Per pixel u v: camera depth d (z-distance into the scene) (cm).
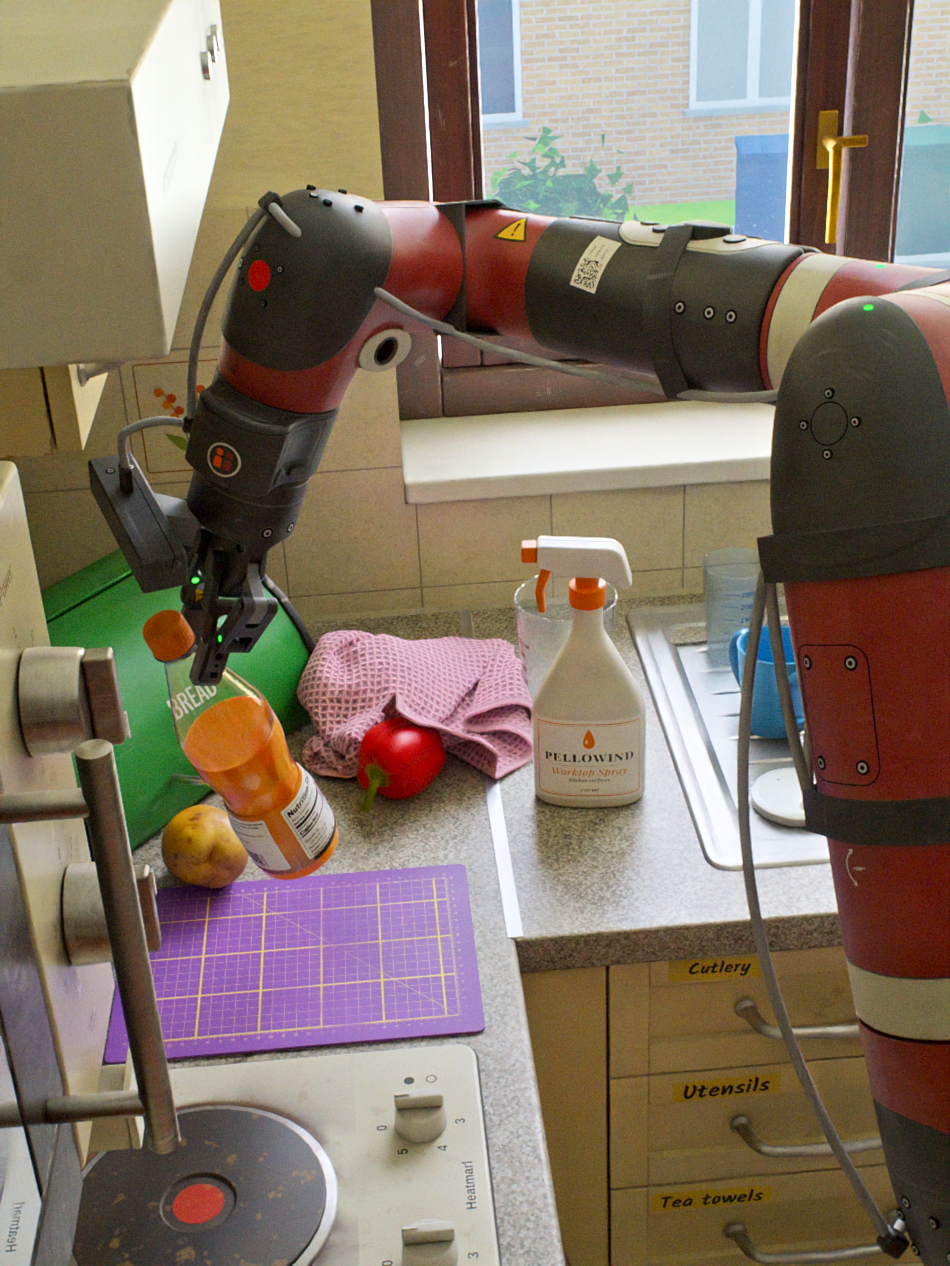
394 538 191.6
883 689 77.2
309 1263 114.2
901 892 78.3
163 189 66.8
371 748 160.5
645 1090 155.6
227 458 105.0
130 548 107.2
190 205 76.9
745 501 192.9
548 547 149.1
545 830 157.8
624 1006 150.6
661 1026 153.1
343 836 158.3
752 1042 153.9
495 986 139.1
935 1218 81.6
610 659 153.9
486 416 203.2
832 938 146.8
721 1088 156.2
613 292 102.5
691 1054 154.0
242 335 103.7
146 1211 118.0
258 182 172.1
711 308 97.8
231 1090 129.1
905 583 76.2
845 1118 160.5
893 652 76.8
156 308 63.6
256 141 170.1
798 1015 153.8
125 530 107.8
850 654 78.0
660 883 150.1
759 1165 161.5
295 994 138.8
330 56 166.8
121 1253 114.9
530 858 154.1
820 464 77.7
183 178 74.8
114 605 165.8
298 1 164.1
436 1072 129.8
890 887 78.6
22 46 66.3
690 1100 156.6
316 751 167.1
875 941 79.9
